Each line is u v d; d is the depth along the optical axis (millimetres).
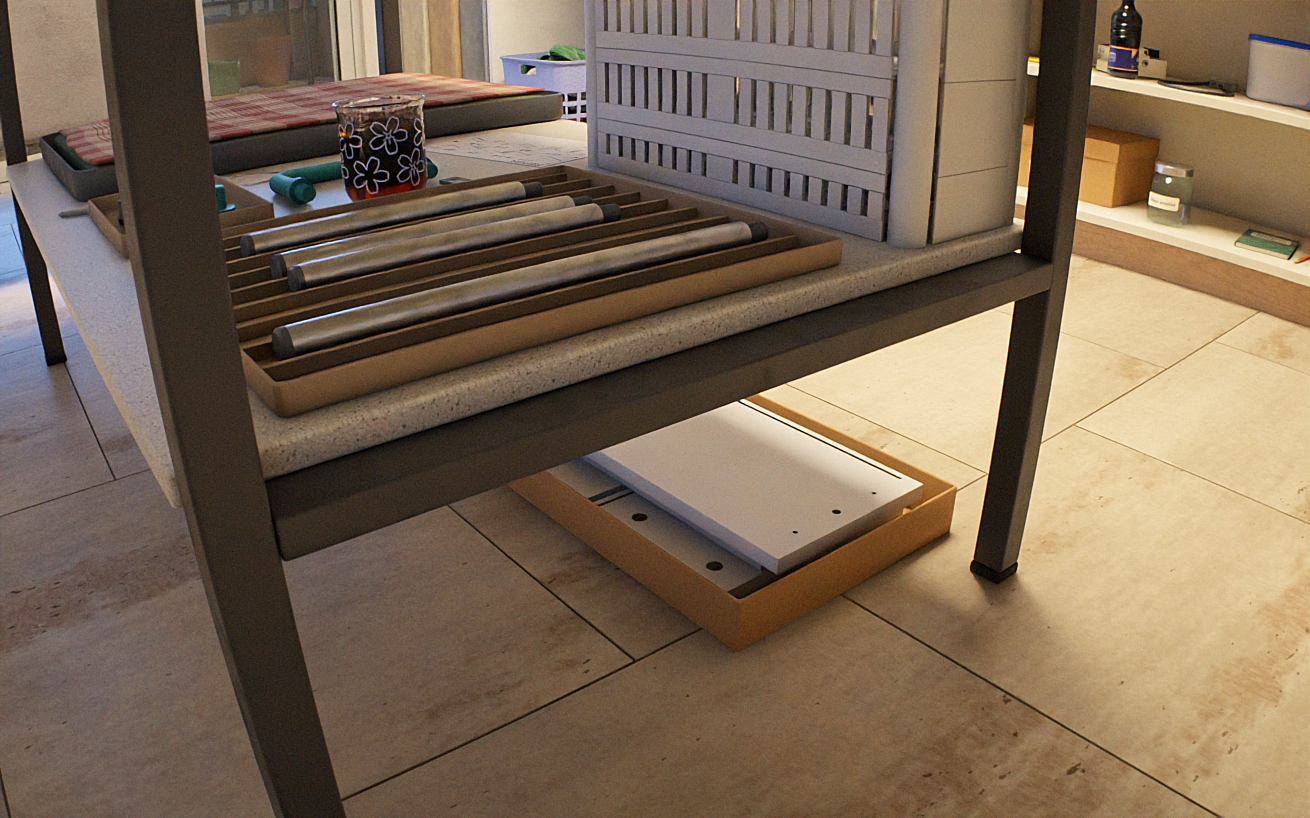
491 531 949
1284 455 1055
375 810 625
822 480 919
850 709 713
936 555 897
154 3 293
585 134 1128
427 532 947
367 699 728
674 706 722
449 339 476
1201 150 1794
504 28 3000
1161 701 694
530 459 465
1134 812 595
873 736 685
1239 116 1702
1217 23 1673
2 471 1060
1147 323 1472
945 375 1281
